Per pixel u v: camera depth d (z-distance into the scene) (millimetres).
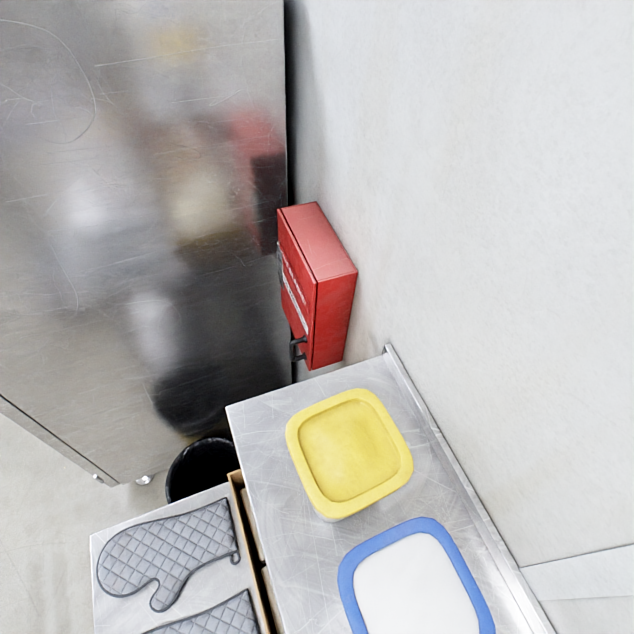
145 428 1401
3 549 1646
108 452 1432
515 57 287
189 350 1153
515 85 294
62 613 1535
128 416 1299
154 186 733
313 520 501
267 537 487
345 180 630
